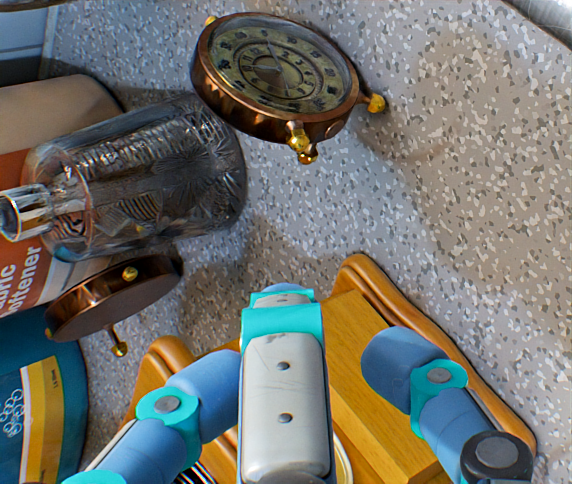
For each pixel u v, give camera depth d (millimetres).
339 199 476
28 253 560
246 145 515
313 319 196
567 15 366
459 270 434
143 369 393
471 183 419
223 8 504
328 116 415
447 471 225
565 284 397
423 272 448
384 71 439
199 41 418
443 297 443
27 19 612
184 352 391
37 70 640
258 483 162
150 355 390
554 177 390
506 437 222
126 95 579
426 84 424
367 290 456
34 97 557
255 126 406
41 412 654
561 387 409
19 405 641
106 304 539
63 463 690
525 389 422
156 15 544
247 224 528
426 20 417
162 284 565
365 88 449
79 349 674
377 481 391
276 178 504
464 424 226
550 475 423
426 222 441
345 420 402
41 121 546
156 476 218
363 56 446
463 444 222
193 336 584
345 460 392
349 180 469
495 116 403
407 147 439
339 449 395
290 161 494
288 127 405
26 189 471
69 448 686
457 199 426
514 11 386
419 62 424
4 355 644
